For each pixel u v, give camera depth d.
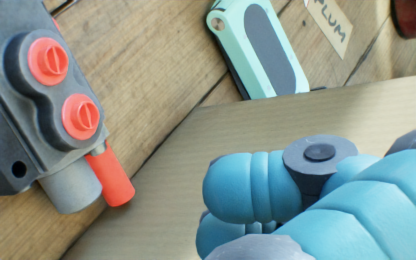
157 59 0.468
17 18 0.324
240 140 0.414
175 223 0.365
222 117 0.455
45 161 0.329
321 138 0.134
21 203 0.372
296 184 0.128
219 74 0.522
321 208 0.086
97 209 0.414
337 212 0.081
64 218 0.394
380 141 0.346
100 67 0.426
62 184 0.353
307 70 0.626
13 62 0.310
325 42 0.658
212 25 0.498
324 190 0.124
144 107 0.454
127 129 0.440
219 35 0.501
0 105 0.317
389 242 0.078
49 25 0.338
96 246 0.381
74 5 0.414
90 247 0.383
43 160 0.328
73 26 0.412
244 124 0.431
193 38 0.501
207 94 0.512
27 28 0.328
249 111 0.445
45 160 0.329
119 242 0.374
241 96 0.541
